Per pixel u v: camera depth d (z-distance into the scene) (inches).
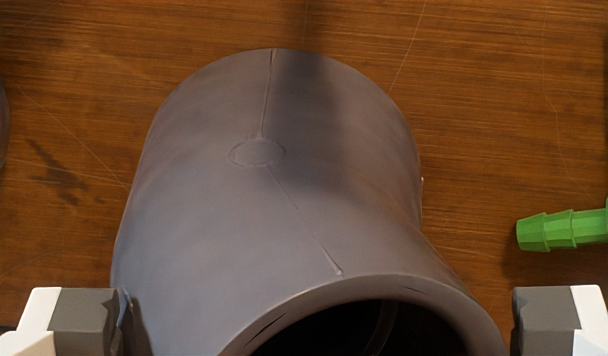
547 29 11.61
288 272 9.02
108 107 12.20
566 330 9.24
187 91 11.70
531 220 12.31
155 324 9.58
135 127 12.28
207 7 11.69
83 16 11.79
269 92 11.13
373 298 9.05
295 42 11.80
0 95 12.03
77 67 12.03
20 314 13.34
